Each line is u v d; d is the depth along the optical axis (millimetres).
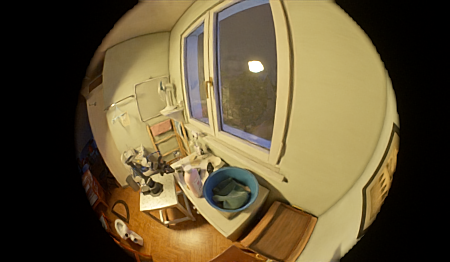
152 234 532
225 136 803
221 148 803
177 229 767
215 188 647
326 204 359
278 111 452
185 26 608
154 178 891
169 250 423
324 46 180
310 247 192
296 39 241
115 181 990
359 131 191
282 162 519
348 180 250
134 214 658
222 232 397
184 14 528
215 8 346
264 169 596
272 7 196
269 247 316
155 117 1321
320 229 267
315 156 376
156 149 1416
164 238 566
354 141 218
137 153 1117
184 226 837
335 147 295
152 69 1004
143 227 552
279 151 514
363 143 179
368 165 148
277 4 169
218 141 891
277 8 188
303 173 444
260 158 672
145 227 573
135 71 789
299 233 350
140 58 752
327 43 162
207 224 925
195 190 552
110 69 369
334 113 266
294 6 128
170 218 887
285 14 203
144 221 656
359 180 184
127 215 544
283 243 320
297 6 119
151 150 1376
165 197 714
